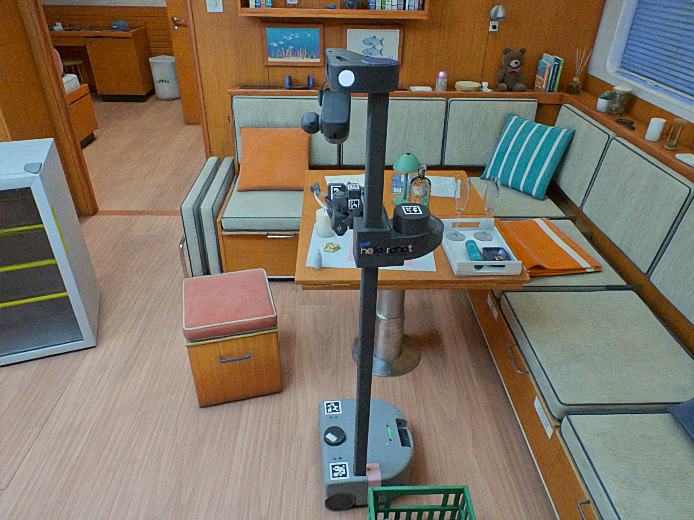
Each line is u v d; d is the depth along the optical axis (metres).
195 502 1.657
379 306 2.109
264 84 2.978
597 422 1.418
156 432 1.893
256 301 1.902
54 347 2.203
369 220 1.088
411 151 2.917
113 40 5.481
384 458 1.631
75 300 2.126
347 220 1.363
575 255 2.134
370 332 1.261
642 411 1.496
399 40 2.857
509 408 2.025
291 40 2.837
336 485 1.564
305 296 2.652
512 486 1.728
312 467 1.777
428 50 2.907
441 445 1.867
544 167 2.637
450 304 2.616
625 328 1.772
